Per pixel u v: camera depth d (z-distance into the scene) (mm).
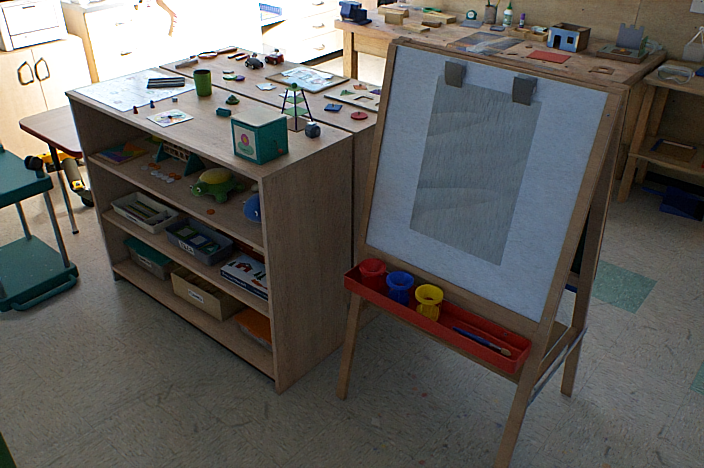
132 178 2348
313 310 2240
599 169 1488
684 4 3208
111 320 2614
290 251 2012
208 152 1916
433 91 1715
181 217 2630
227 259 2370
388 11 3809
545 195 1579
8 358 2421
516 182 1621
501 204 1662
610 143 1541
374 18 3920
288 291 2080
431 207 1805
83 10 3714
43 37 3589
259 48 4882
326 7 5302
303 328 2230
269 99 2306
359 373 2362
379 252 1959
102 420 2166
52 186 2622
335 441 2095
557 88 1500
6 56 3444
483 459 2037
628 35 3251
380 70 5445
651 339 2530
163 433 2120
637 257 3027
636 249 3086
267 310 2115
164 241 2473
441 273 1836
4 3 3389
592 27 3551
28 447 2069
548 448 2075
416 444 2086
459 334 1719
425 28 3646
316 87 2396
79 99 2311
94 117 2476
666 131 3523
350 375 2211
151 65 4194
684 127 3453
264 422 2162
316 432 2127
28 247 2973
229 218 2105
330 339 2405
